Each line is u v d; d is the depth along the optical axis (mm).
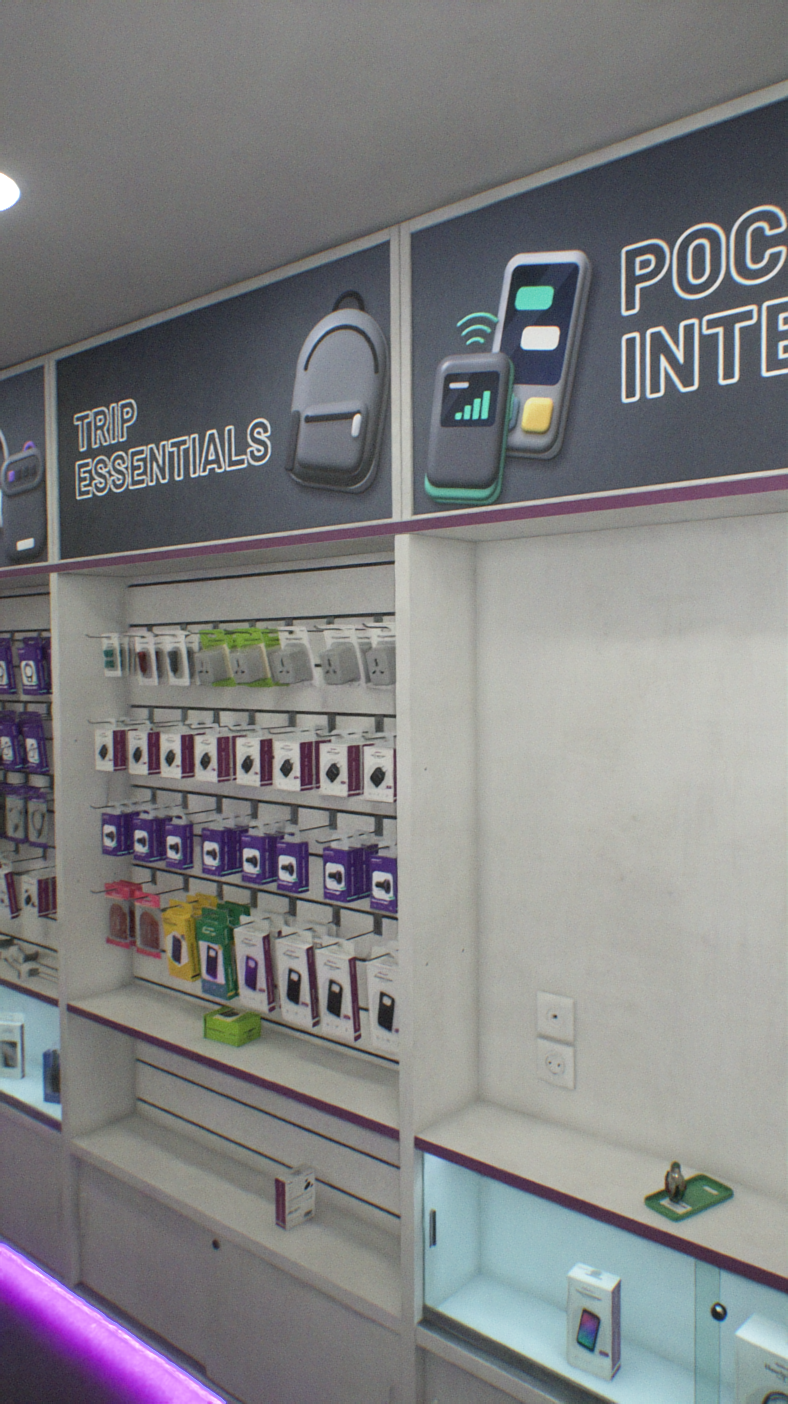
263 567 2562
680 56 1441
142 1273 2669
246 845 2423
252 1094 2656
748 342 1536
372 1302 2101
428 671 2021
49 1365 2689
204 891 2756
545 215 1756
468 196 1872
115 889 2802
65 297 2373
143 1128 2891
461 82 1502
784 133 1492
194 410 2382
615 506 1678
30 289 2320
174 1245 2575
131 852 2790
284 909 2554
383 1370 2095
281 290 2181
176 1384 2615
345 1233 2353
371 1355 2115
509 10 1336
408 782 1988
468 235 1862
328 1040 2477
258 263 2179
